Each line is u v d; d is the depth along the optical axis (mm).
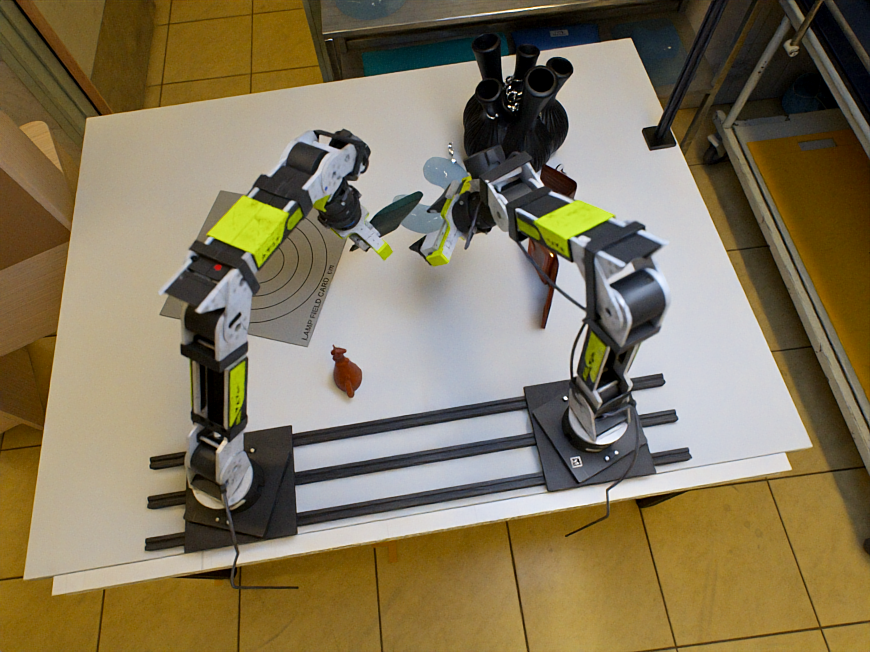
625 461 958
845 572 1673
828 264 1808
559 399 992
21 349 2051
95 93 2208
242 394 779
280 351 1099
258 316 1128
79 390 1082
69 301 1166
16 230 1279
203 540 933
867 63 1361
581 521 1763
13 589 1749
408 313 1122
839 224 1869
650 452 988
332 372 1076
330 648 1646
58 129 2153
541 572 1707
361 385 1062
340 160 776
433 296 1135
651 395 1031
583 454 951
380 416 1036
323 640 1655
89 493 999
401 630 1658
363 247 940
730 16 2056
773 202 1923
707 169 2310
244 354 748
